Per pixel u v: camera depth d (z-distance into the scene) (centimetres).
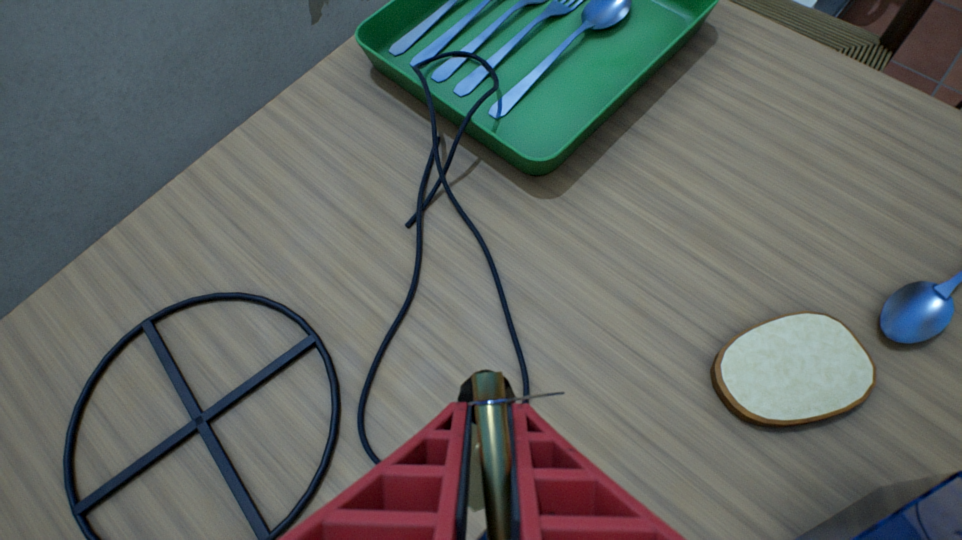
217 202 50.9
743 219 46.3
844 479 37.1
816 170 48.0
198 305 46.3
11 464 41.4
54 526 39.2
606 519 8.9
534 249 46.5
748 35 55.5
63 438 42.0
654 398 40.4
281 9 80.8
